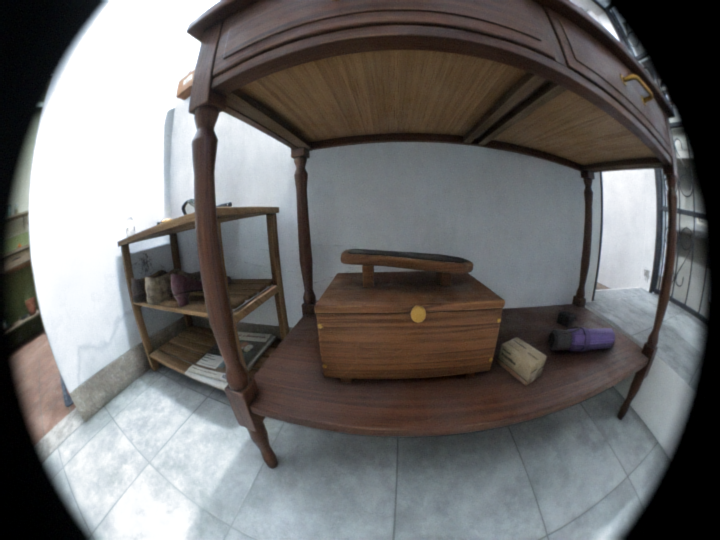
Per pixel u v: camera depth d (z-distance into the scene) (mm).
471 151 530
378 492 314
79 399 217
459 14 119
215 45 162
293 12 143
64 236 219
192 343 696
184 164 681
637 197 489
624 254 701
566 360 298
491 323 307
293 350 466
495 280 608
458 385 326
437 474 332
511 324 487
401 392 332
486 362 324
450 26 131
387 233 633
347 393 339
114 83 243
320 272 695
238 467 342
